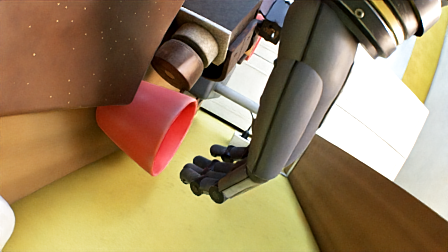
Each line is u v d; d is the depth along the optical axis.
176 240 0.219
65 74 0.085
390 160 0.999
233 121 1.040
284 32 0.074
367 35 0.059
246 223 0.329
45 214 0.138
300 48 0.069
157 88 0.209
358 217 0.299
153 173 0.207
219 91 0.517
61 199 0.167
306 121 0.083
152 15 0.132
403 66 1.328
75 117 0.168
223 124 1.028
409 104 0.922
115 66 0.126
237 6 0.229
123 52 0.126
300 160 0.692
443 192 0.830
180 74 0.221
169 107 0.189
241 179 0.109
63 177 0.195
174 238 0.220
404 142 0.969
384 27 0.053
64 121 0.153
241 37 0.264
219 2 0.227
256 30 0.316
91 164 0.250
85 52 0.091
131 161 0.318
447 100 1.036
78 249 0.134
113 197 0.223
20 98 0.061
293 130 0.083
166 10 0.144
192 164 0.176
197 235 0.246
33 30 0.052
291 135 0.084
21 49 0.050
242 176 0.109
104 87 0.126
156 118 0.182
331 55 0.066
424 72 1.265
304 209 0.493
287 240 0.334
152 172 0.201
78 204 0.179
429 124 1.188
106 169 0.262
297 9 0.068
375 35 0.056
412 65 1.273
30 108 0.069
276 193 0.528
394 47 0.061
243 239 0.283
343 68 0.072
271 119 0.083
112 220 0.191
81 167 0.215
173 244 0.210
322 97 0.080
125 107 0.186
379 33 0.055
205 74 0.367
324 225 0.379
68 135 0.167
